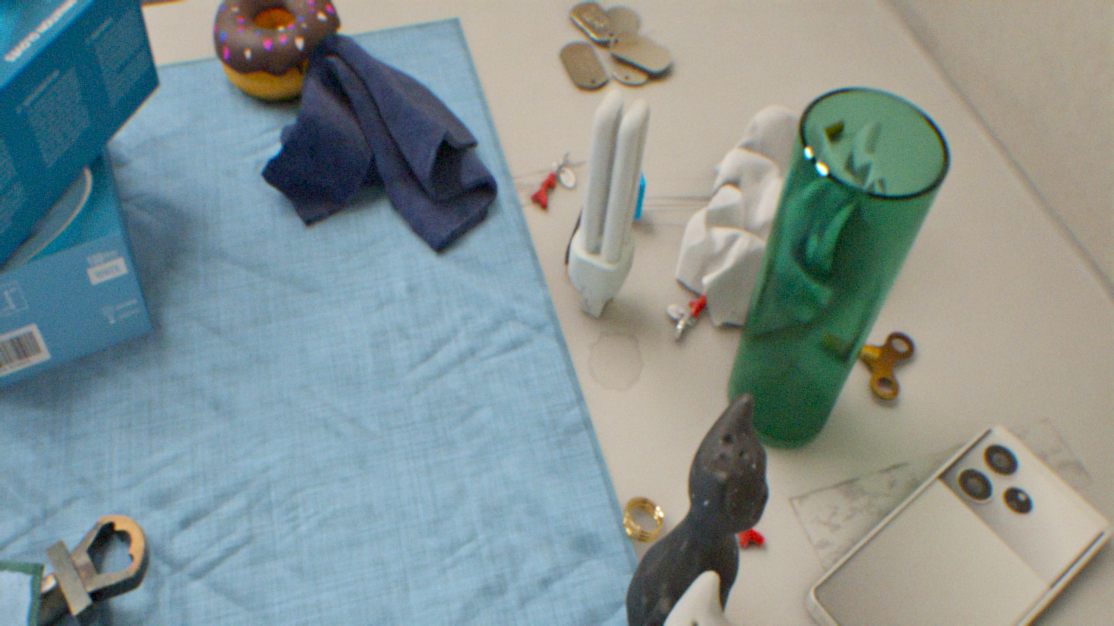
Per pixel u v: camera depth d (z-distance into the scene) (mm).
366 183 545
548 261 521
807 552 421
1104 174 595
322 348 485
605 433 457
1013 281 510
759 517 317
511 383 472
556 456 448
